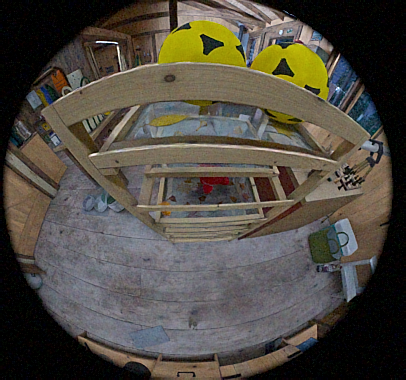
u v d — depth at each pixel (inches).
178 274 34.36
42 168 38.00
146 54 109.34
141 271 33.75
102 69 109.05
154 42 94.96
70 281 25.34
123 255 36.02
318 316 19.21
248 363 11.23
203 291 31.36
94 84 2.39
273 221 21.44
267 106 3.62
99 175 6.72
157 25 73.81
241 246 39.92
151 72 2.60
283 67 4.61
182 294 30.55
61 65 35.37
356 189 14.61
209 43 4.16
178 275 34.16
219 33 3.84
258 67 6.01
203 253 38.66
